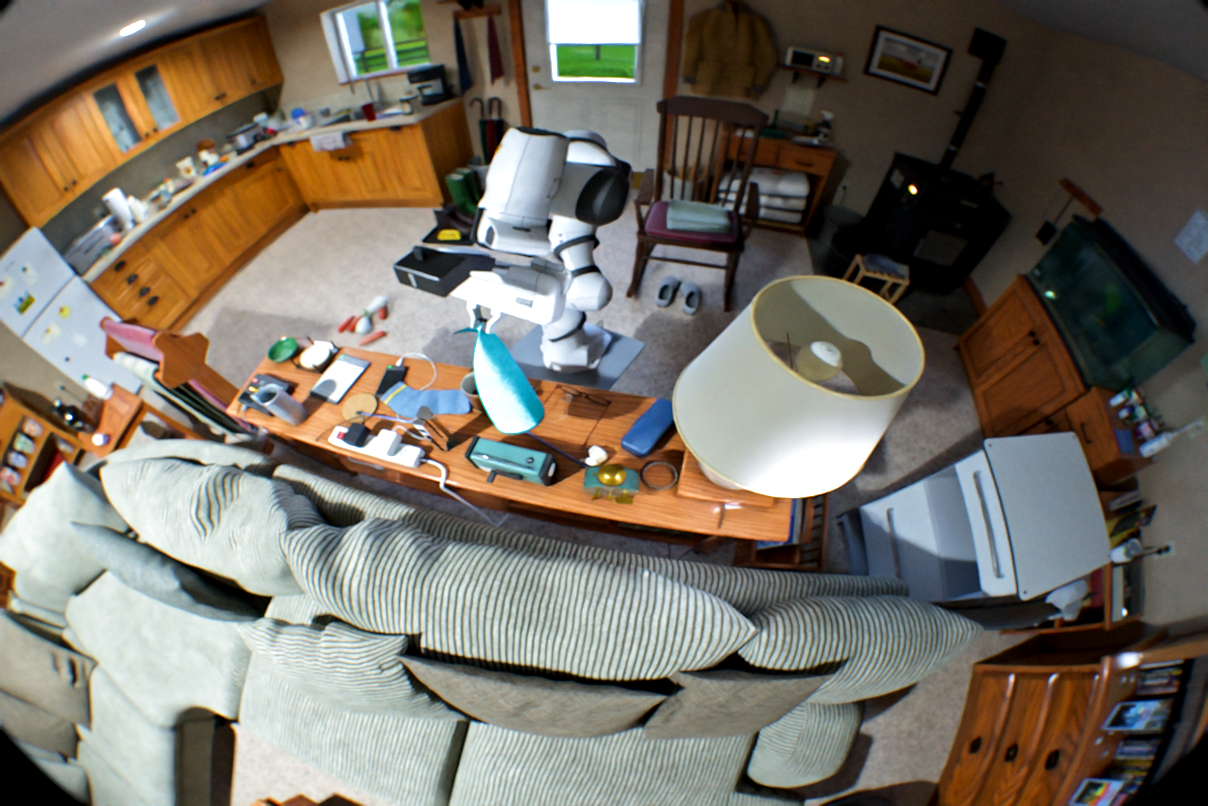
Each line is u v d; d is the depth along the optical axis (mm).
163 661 573
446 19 1834
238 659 683
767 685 466
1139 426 806
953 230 1842
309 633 572
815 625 546
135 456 855
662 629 560
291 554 569
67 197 1002
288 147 2358
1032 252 1681
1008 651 935
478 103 2490
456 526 826
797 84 1955
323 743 548
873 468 1583
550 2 1696
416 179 2595
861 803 539
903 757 716
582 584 633
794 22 1562
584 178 508
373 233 2733
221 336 2099
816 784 711
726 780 549
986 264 2156
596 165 583
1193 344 604
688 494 818
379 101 2410
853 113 2018
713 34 1704
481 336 574
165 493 704
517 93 2376
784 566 1098
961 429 1683
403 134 2245
